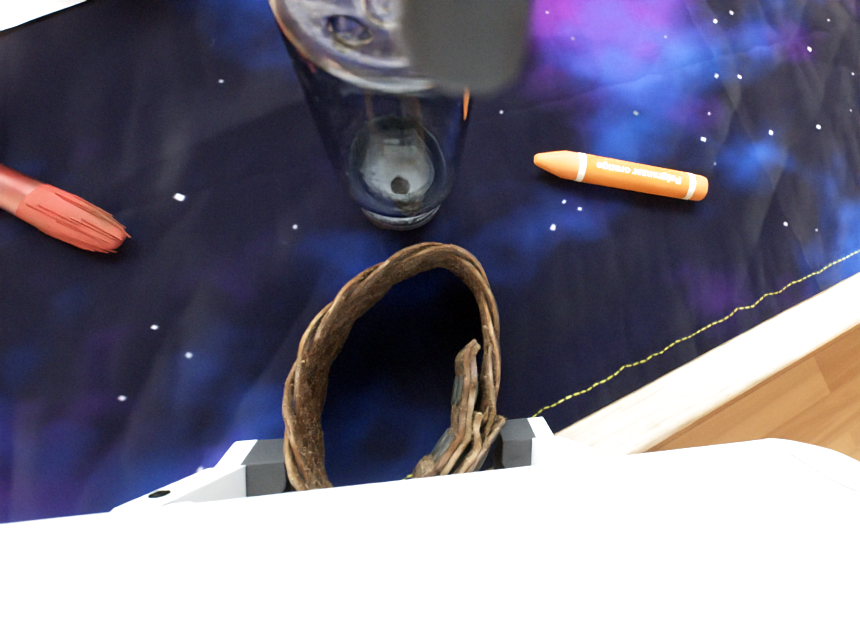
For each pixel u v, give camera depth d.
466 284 0.173
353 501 0.093
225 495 0.116
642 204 0.209
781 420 0.806
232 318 0.154
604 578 0.078
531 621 0.072
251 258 0.160
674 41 0.233
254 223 0.162
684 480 0.107
